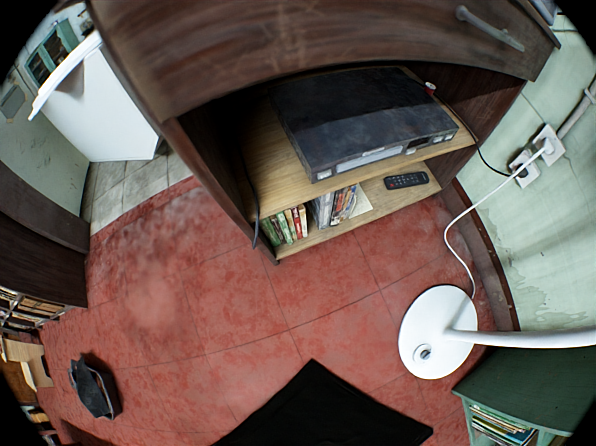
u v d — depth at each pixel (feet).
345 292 2.132
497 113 1.067
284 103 1.287
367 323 2.015
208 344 1.976
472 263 2.142
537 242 1.151
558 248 0.897
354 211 2.129
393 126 1.195
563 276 0.840
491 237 1.782
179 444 1.440
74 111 1.297
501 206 1.532
